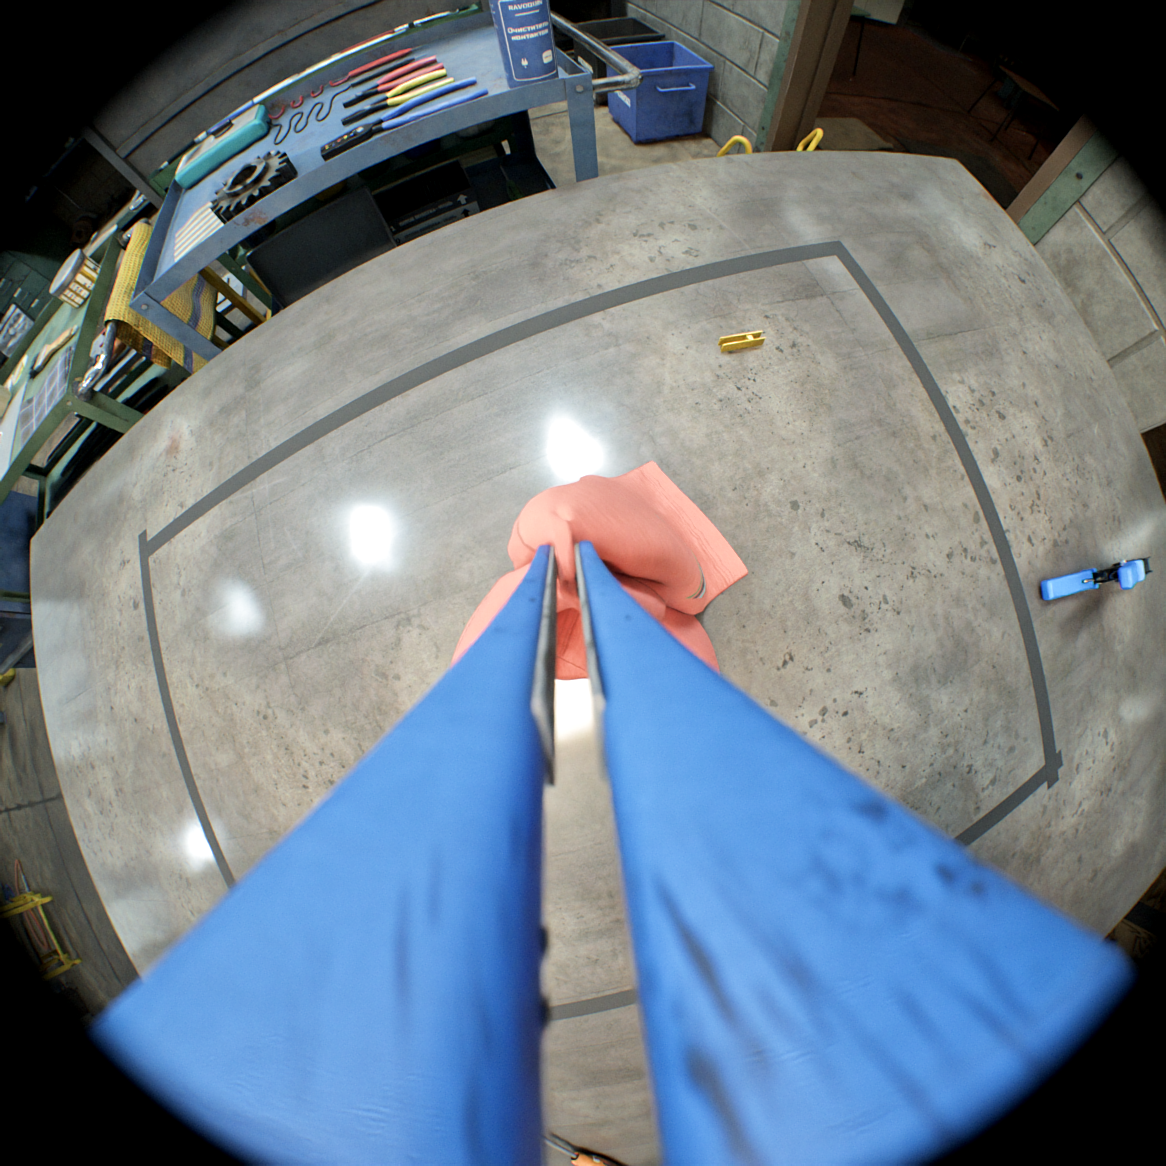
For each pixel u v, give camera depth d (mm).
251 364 432
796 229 407
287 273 615
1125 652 320
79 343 366
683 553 221
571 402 394
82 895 1096
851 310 390
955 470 364
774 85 828
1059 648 332
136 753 386
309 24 309
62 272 352
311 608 388
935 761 334
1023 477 357
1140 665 314
